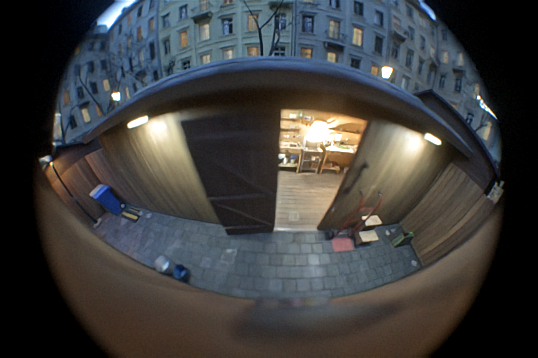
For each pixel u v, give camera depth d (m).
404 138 0.850
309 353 0.087
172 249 1.674
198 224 2.161
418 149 0.876
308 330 0.164
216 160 1.037
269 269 1.579
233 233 1.998
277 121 0.894
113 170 1.466
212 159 1.020
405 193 1.363
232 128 0.888
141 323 0.063
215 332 0.147
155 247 1.629
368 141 0.961
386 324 0.098
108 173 1.546
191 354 0.053
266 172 1.213
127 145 1.108
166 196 1.762
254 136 0.935
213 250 1.774
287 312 0.380
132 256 1.353
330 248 1.799
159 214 2.249
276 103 0.853
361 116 0.825
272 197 1.438
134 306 0.095
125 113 0.595
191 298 0.438
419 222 1.403
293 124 3.209
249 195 1.394
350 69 1.266
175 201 1.847
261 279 1.460
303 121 3.106
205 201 1.745
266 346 0.119
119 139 1.034
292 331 0.166
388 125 0.815
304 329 0.167
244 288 1.347
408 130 0.784
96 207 1.647
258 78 0.538
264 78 0.537
